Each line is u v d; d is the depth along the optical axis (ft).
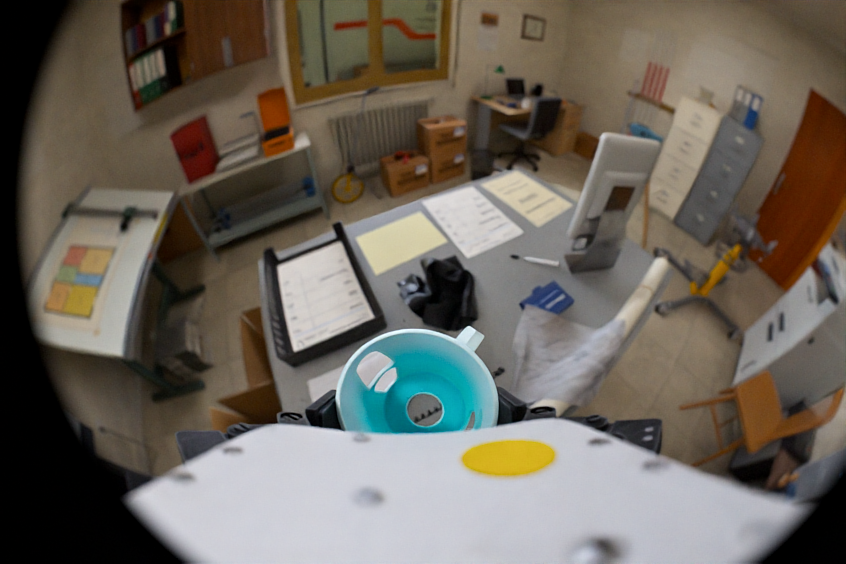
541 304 1.892
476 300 1.958
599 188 1.799
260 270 1.903
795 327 1.806
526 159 9.805
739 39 4.343
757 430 1.179
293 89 5.564
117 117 1.871
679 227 7.500
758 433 1.127
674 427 2.654
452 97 8.974
